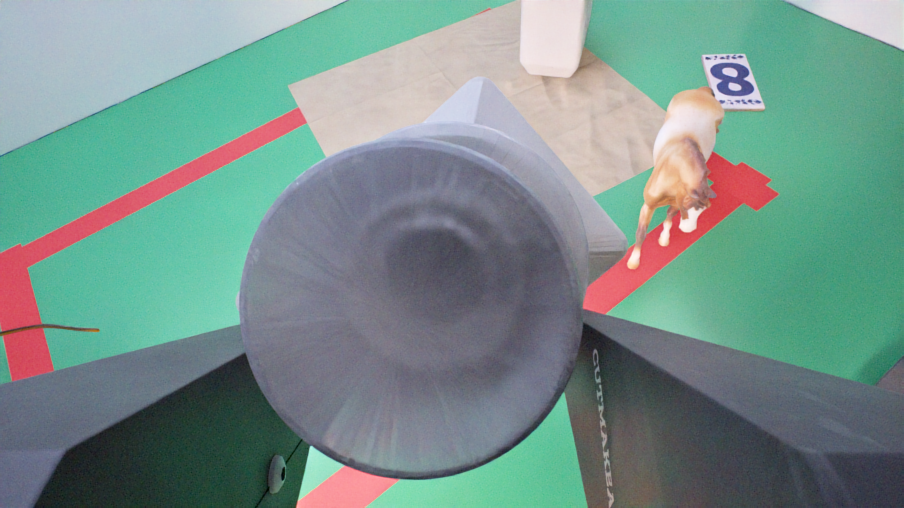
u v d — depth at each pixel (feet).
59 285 1.948
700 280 1.717
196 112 2.478
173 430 0.184
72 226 2.118
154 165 2.288
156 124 2.453
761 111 2.142
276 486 0.285
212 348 0.258
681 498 0.201
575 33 2.159
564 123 2.202
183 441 0.191
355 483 1.448
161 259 1.976
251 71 2.631
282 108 2.437
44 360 1.766
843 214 1.816
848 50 2.312
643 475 0.240
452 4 2.823
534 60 2.312
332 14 2.874
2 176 2.337
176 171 2.251
